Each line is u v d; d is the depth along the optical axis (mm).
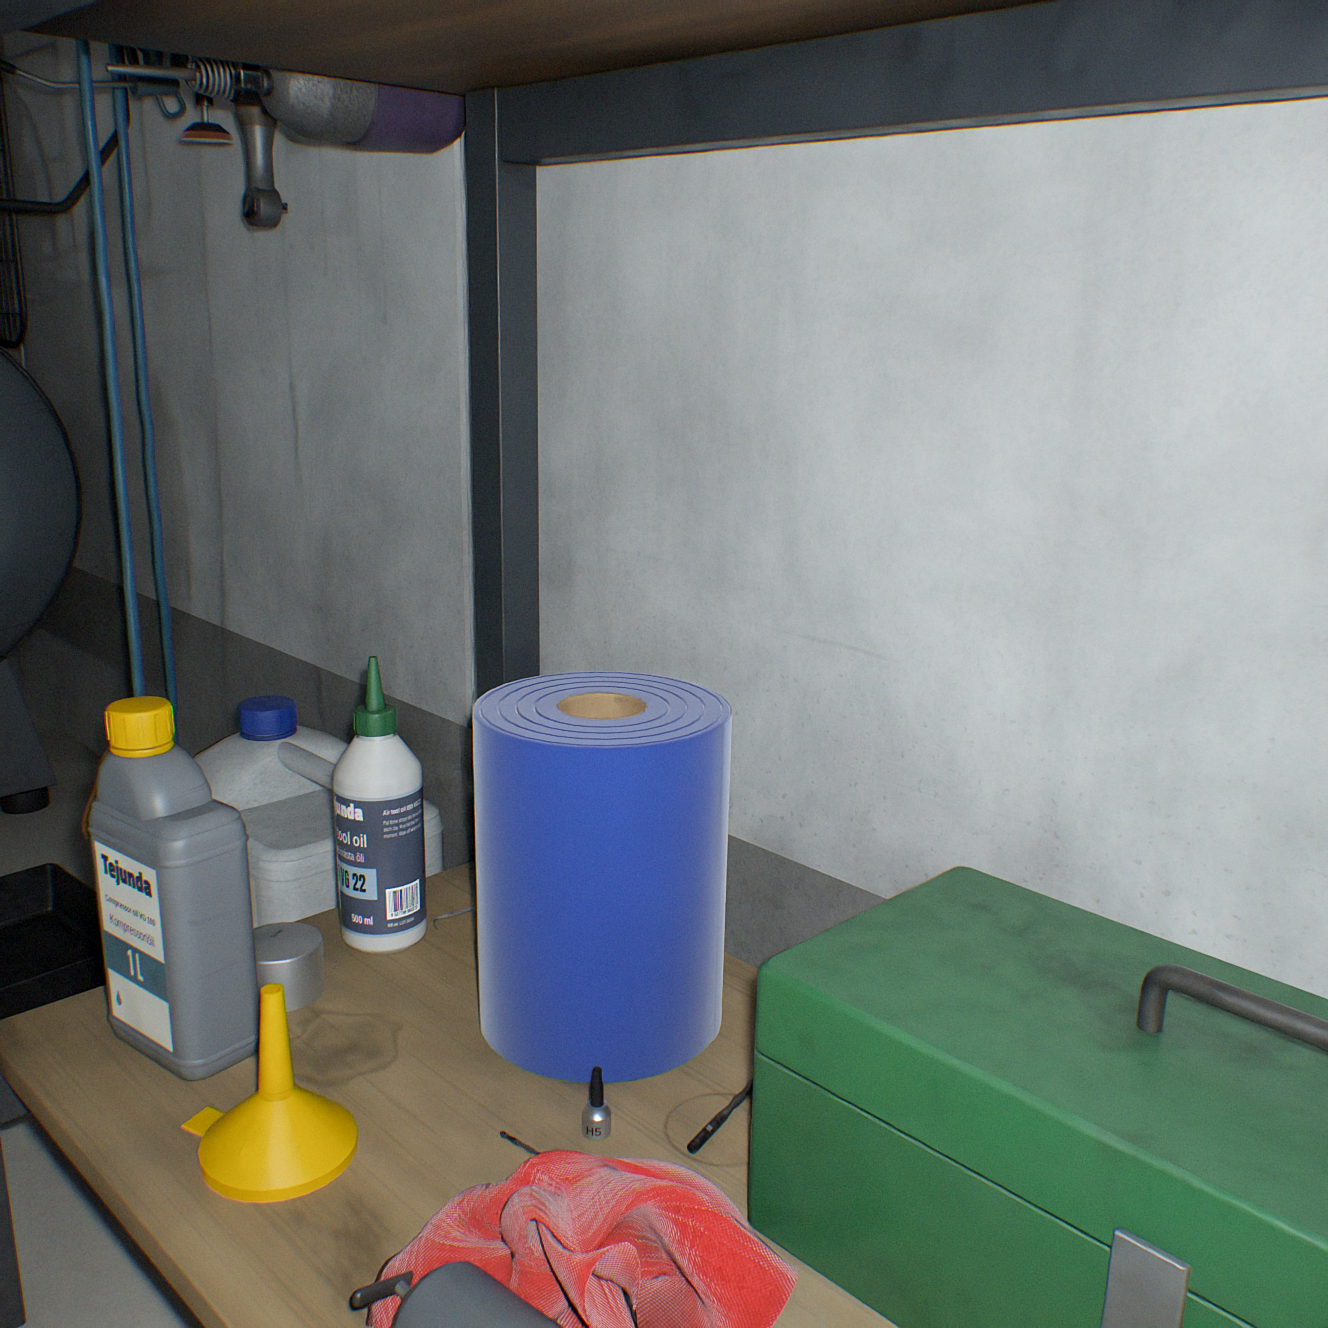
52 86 1270
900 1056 611
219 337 1520
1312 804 706
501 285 1023
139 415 1721
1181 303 710
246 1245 692
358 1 706
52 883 1529
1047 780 822
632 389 1033
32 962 1415
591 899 806
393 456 1298
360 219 1267
